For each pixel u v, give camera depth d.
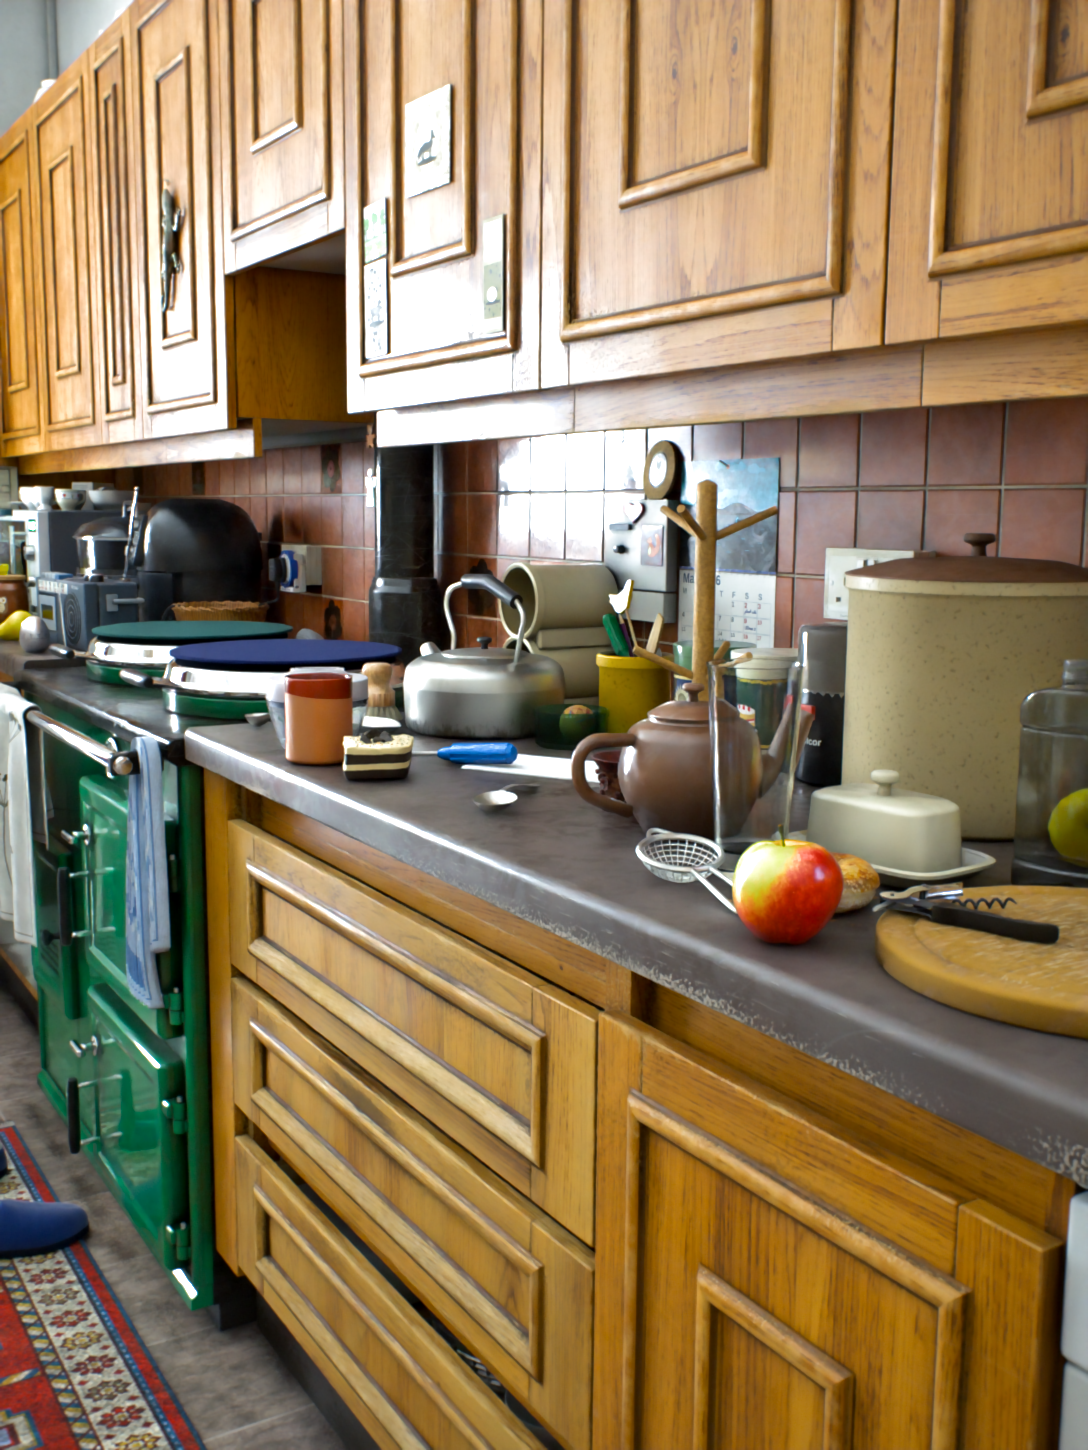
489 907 1.414
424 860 1.379
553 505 2.362
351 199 2.144
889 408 1.319
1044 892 1.083
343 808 1.536
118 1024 2.272
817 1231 0.957
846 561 1.741
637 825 1.393
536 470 2.399
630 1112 1.136
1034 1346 0.815
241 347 2.660
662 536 2.075
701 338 1.465
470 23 1.807
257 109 2.432
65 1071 2.777
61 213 3.570
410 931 1.474
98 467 3.623
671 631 2.111
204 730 1.964
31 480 4.419
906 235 1.221
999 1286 0.834
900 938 0.962
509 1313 1.364
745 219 1.396
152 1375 2.028
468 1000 1.365
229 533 3.268
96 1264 2.324
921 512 1.681
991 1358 0.843
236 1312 2.154
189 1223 2.137
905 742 1.352
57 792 2.672
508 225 1.754
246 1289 2.154
